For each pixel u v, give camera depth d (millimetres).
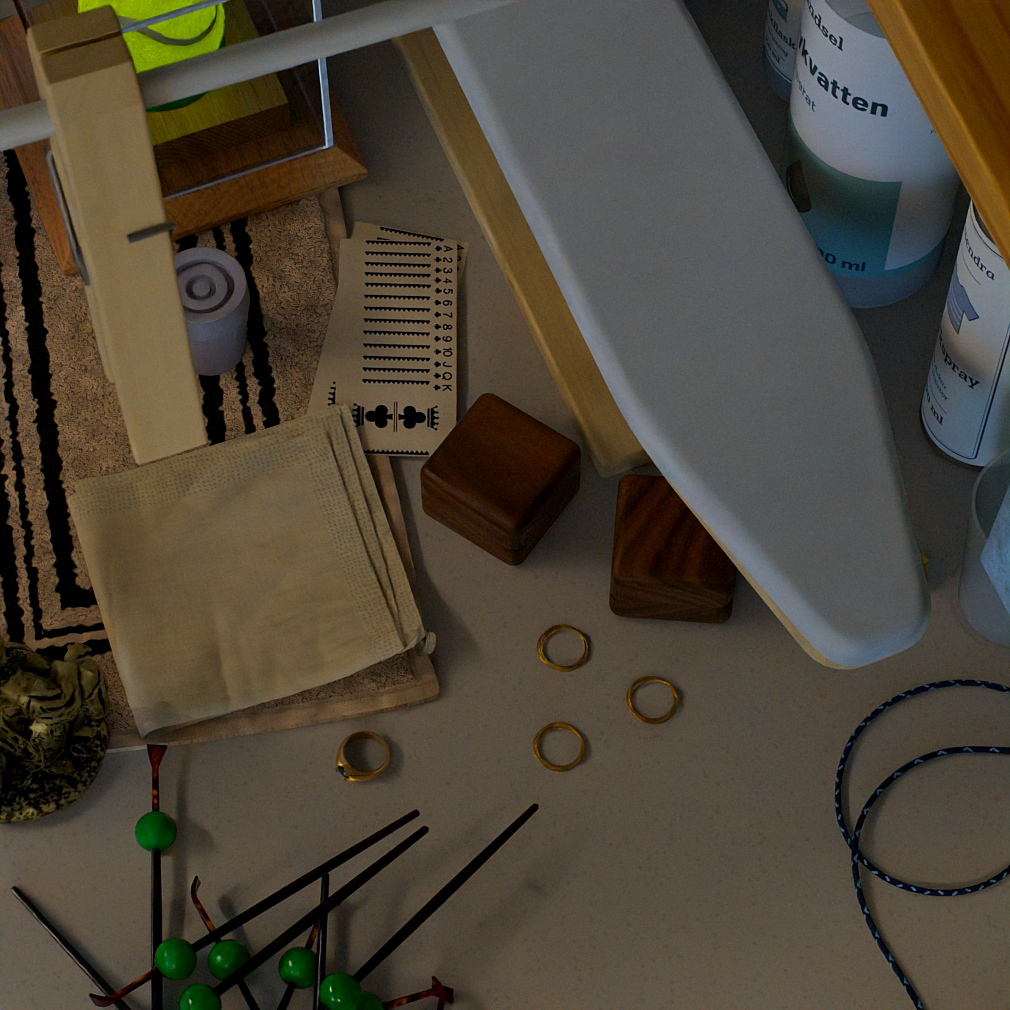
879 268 1329
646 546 1258
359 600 1279
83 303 1360
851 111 1232
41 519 1305
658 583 1252
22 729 1217
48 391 1337
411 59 1419
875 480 1184
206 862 1231
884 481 1184
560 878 1227
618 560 1255
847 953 1211
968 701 1267
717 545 1259
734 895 1224
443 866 1230
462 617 1286
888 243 1311
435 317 1356
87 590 1288
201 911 1208
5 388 1338
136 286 330
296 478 1310
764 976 1206
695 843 1235
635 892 1224
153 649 1266
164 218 321
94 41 303
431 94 1409
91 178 311
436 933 1215
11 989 1204
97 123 303
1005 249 797
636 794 1246
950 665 1275
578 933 1215
